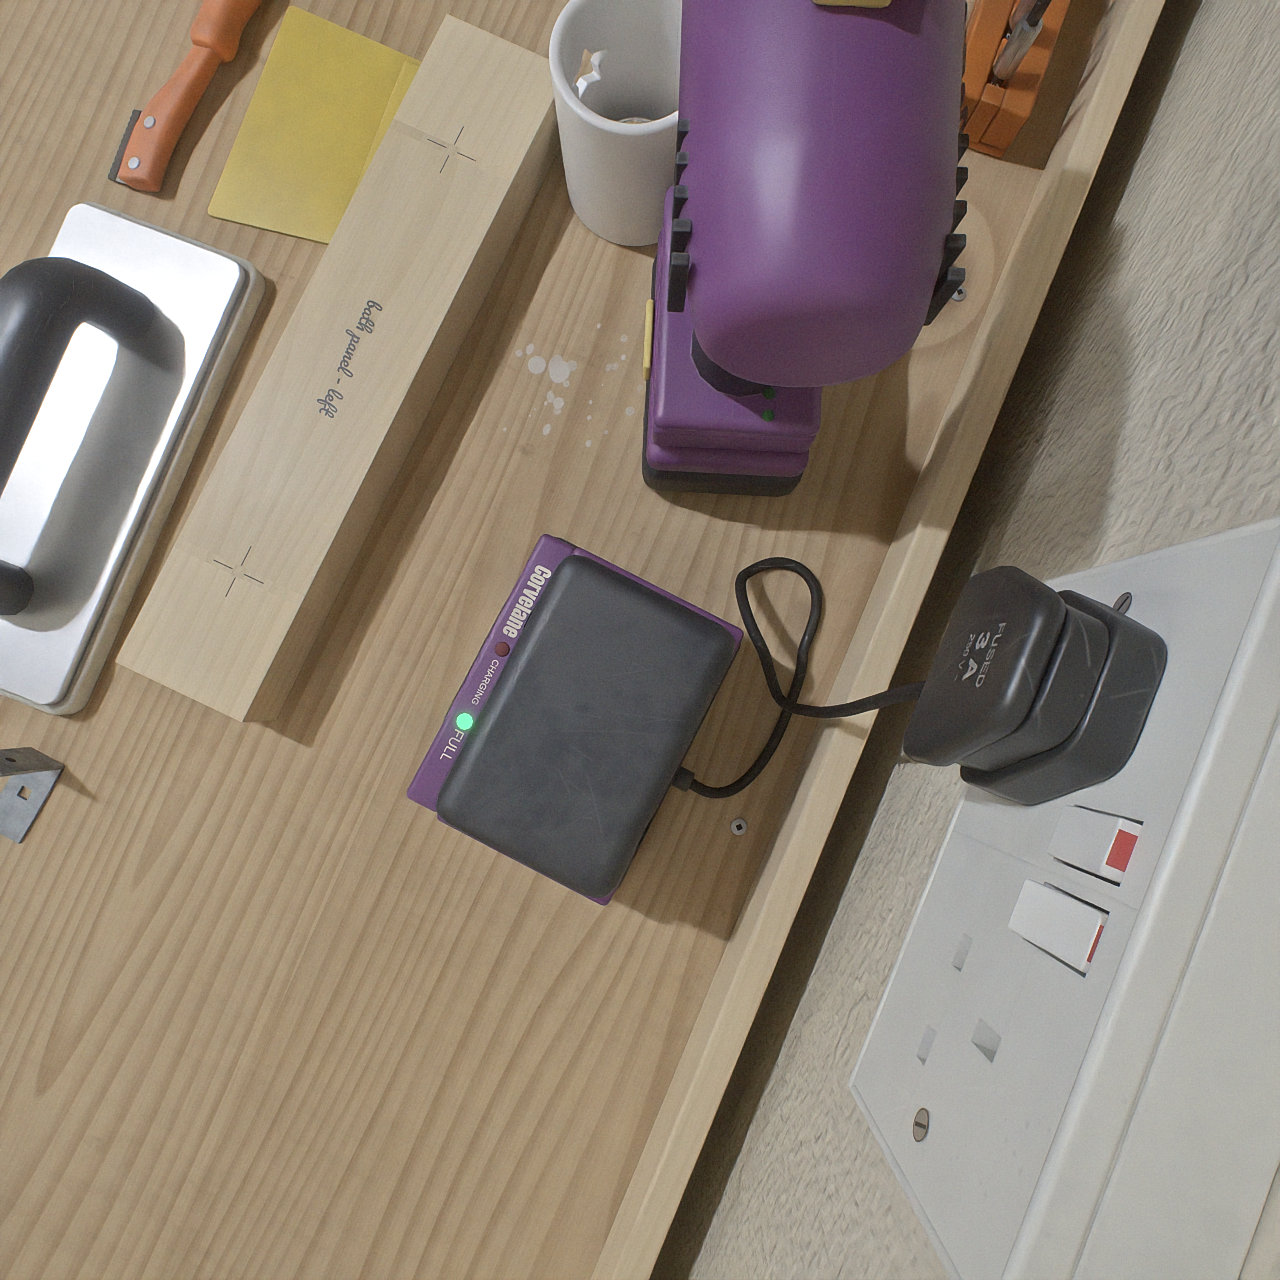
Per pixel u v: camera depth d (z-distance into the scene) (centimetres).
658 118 40.8
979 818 20.4
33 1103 38.4
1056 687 15.4
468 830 29.8
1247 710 13.5
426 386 39.1
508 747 29.8
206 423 40.4
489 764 29.8
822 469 40.6
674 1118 35.0
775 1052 38.4
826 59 15.5
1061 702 15.4
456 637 39.9
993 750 17.0
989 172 41.6
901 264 16.2
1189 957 13.3
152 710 39.6
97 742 39.5
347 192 41.2
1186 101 37.5
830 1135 29.2
